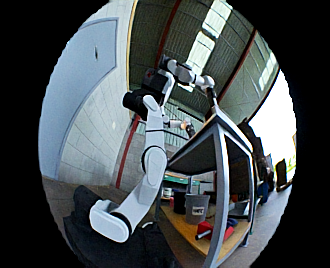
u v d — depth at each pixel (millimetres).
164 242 293
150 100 469
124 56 1105
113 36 463
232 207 719
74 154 567
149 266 114
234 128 343
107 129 1556
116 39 565
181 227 465
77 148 634
